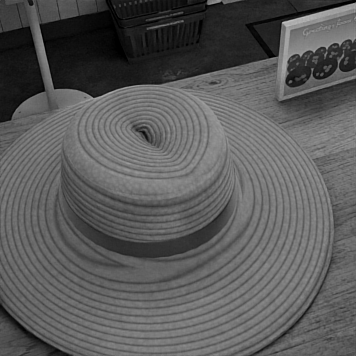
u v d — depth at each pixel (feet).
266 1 11.157
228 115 2.391
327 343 1.786
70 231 1.980
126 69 9.969
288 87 2.468
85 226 1.895
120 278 1.884
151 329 1.794
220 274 1.892
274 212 2.056
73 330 1.797
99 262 1.911
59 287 1.889
